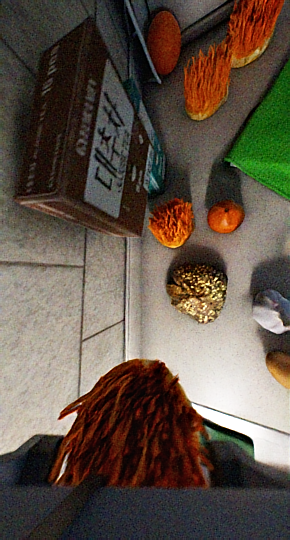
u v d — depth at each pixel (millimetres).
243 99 275
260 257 242
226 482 57
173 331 288
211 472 67
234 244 259
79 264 185
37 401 136
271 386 222
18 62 133
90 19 94
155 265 315
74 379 172
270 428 219
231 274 257
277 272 232
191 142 309
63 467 156
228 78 290
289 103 237
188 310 256
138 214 176
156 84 358
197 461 79
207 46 314
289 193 231
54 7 168
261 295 211
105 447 68
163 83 350
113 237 251
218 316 244
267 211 244
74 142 93
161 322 299
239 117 275
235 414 236
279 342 223
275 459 215
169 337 290
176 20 283
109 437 74
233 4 283
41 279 143
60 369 157
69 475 71
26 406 128
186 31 315
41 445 60
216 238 272
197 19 299
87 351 191
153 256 319
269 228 241
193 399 263
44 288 146
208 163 290
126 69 318
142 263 328
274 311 192
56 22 170
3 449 113
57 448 63
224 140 282
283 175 234
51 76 105
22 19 138
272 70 261
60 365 157
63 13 179
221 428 243
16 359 123
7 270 120
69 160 91
